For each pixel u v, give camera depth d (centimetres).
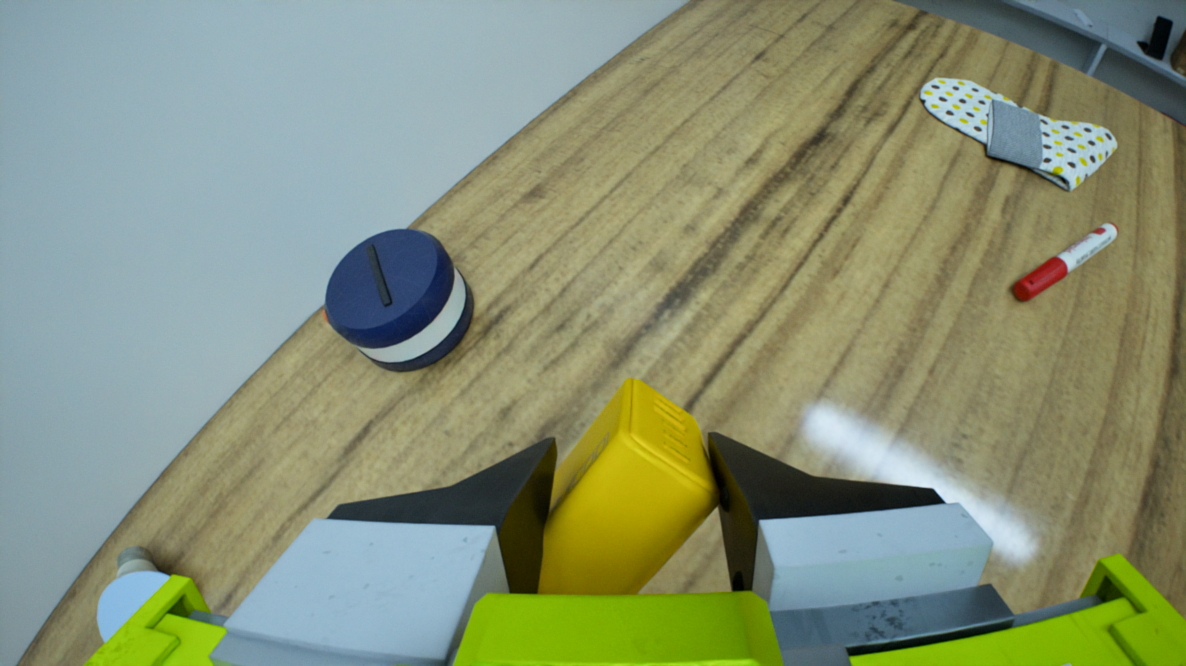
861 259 33.1
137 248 25.6
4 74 15.3
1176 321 25.9
